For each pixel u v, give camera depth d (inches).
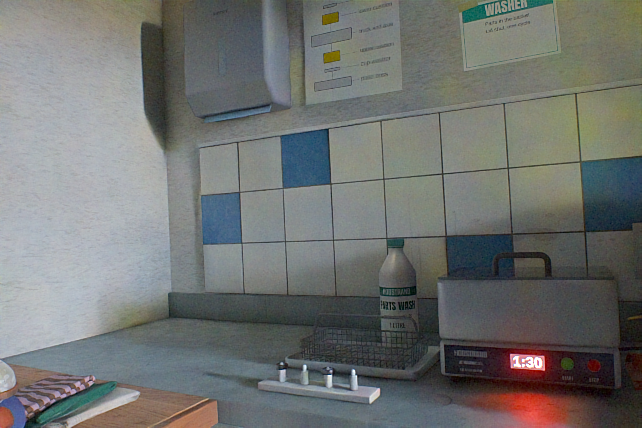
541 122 43.21
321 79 53.57
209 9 54.36
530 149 43.63
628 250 40.03
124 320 56.72
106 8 56.70
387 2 50.13
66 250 50.67
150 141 61.87
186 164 62.58
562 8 42.70
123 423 27.61
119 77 57.99
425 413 27.25
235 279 58.48
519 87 44.38
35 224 47.81
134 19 60.44
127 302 57.27
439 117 47.48
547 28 43.17
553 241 42.71
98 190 54.60
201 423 29.79
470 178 46.03
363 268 50.96
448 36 47.38
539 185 43.25
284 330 51.67
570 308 28.71
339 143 52.32
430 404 28.57
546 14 43.20
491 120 45.19
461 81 46.80
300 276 54.41
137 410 29.64
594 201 41.23
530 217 43.59
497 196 44.90
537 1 43.54
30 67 48.10
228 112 55.65
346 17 52.28
